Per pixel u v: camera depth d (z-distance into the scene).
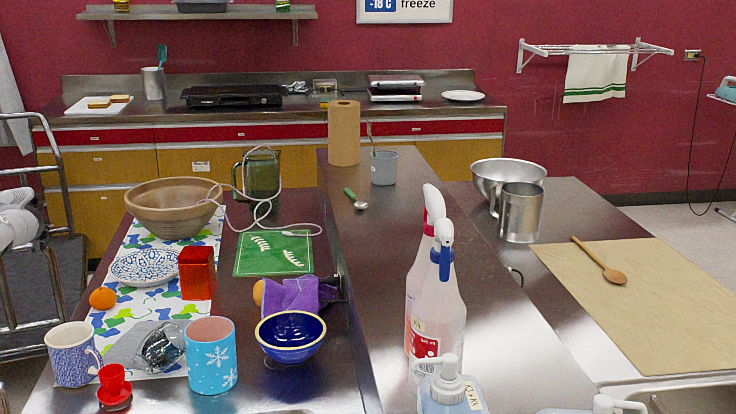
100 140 3.345
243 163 2.017
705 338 1.453
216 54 3.865
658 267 1.776
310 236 1.933
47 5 3.630
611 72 4.091
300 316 1.411
